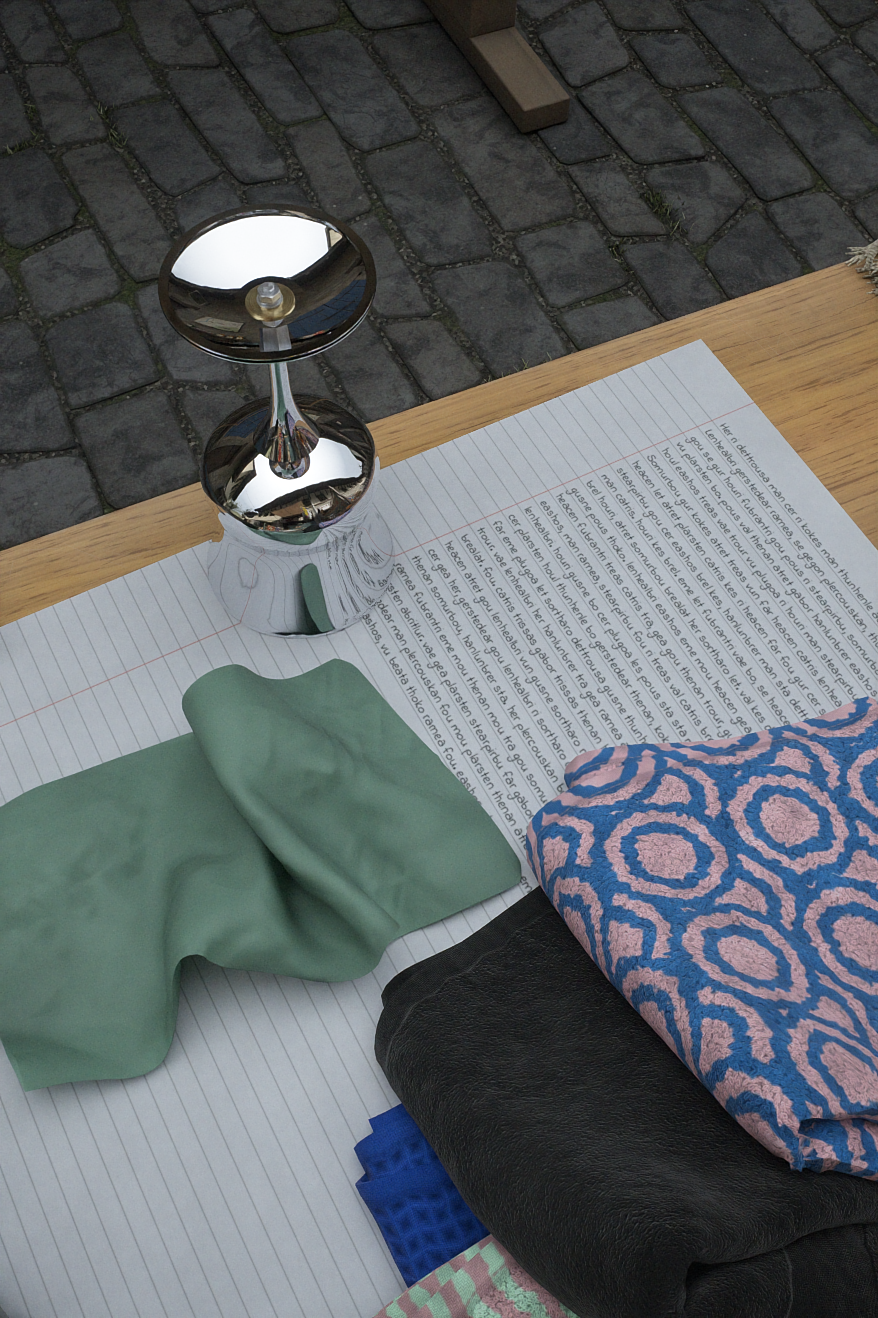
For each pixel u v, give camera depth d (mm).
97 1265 461
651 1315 373
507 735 564
